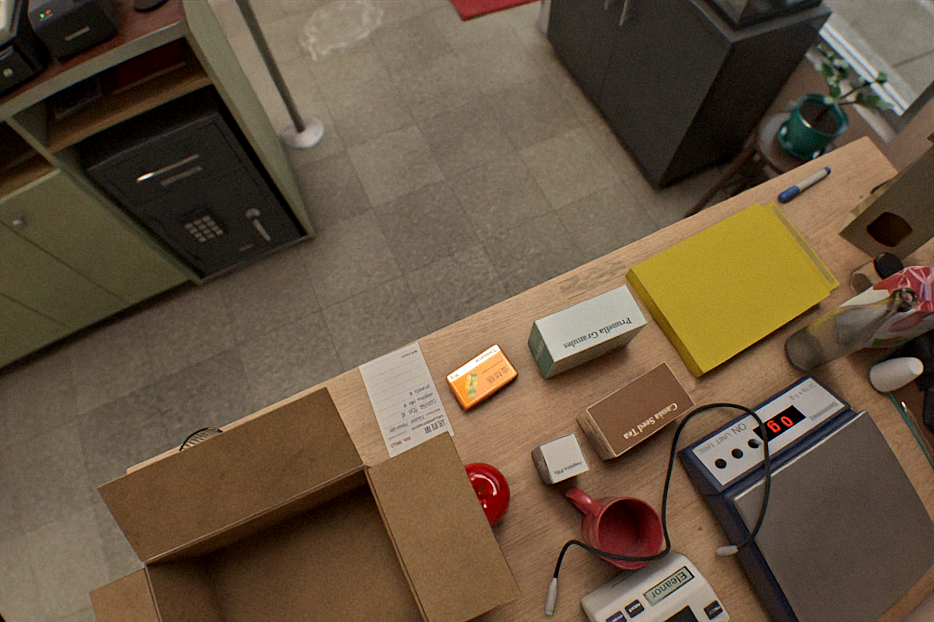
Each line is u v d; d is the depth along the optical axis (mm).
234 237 1596
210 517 515
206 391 1574
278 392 1573
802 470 583
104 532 1395
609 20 1626
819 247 812
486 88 2067
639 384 650
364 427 704
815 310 767
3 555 1343
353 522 651
